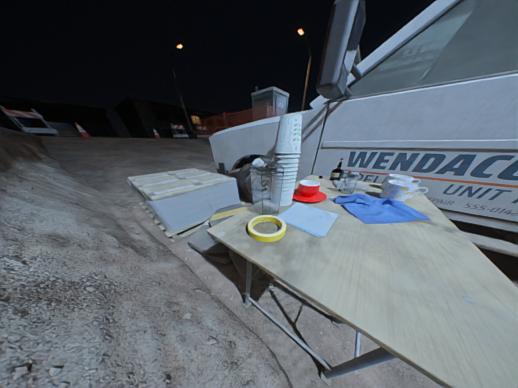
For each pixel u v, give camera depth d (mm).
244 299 736
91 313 399
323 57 533
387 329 150
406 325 153
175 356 396
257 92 5226
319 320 647
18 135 2224
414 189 436
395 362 522
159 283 654
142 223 1440
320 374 491
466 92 548
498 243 704
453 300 177
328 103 828
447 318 159
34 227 613
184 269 862
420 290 189
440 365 125
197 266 933
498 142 561
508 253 663
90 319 383
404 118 679
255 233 280
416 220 358
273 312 679
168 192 1020
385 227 329
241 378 417
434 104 606
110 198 1865
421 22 575
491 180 624
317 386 472
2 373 241
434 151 678
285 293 764
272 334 600
